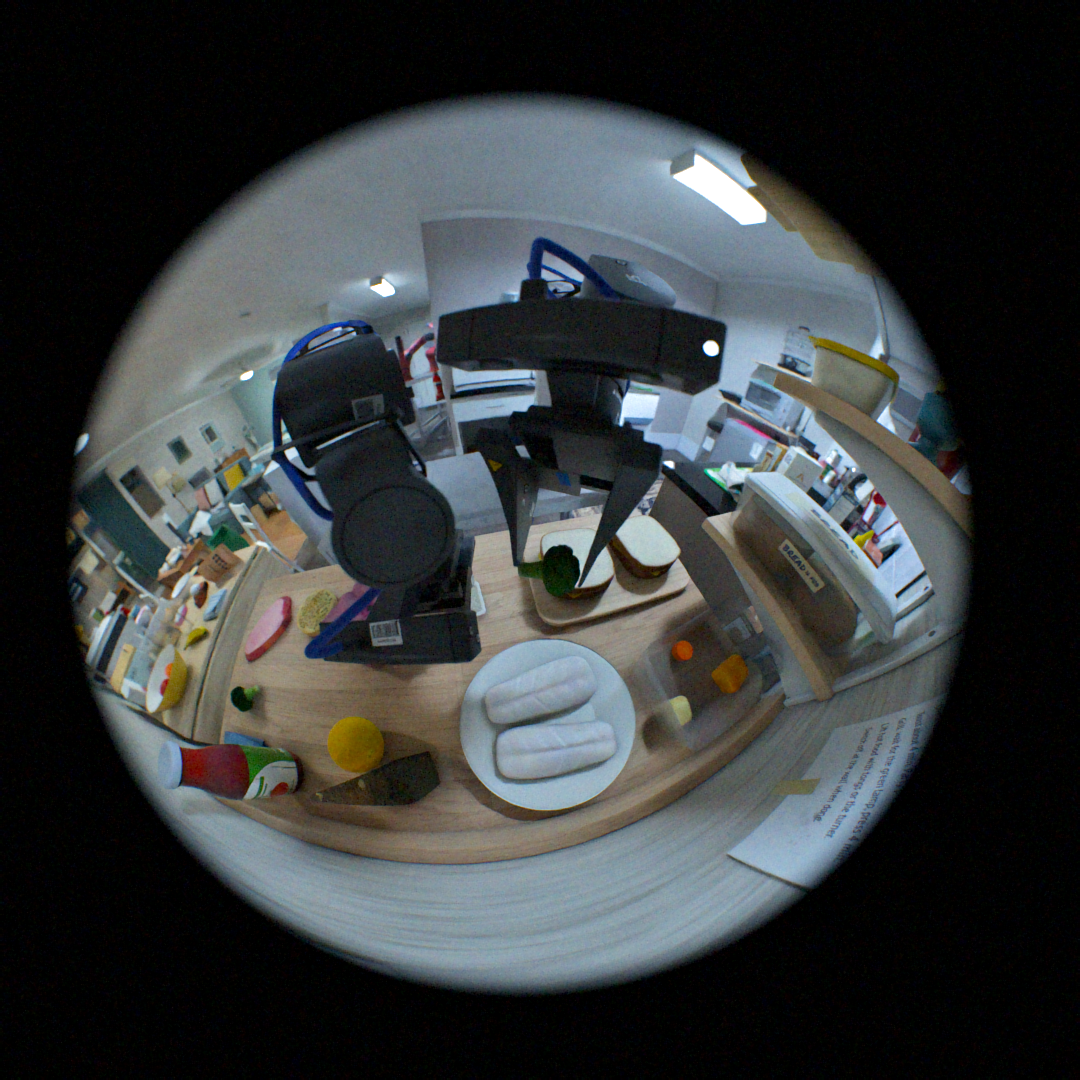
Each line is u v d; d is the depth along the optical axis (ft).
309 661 0.804
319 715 0.639
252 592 1.791
